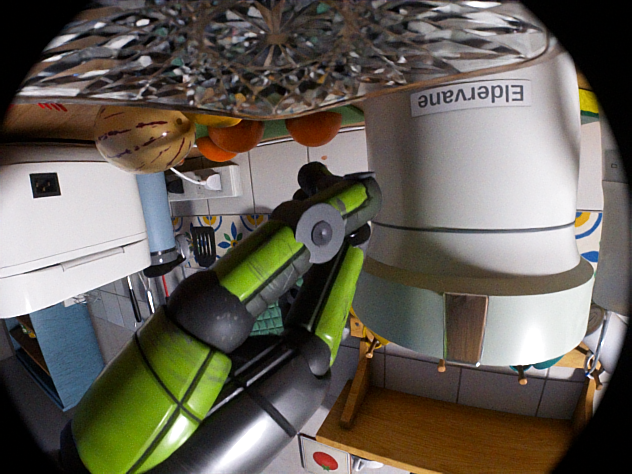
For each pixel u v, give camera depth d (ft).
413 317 0.517
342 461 2.399
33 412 7.508
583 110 0.816
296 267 0.247
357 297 0.672
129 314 3.537
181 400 0.189
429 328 0.499
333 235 0.262
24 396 8.215
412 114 0.481
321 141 1.195
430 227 0.511
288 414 0.223
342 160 1.776
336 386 2.221
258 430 0.209
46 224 0.934
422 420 1.682
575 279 0.444
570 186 0.445
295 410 0.227
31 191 0.880
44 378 4.498
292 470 2.811
